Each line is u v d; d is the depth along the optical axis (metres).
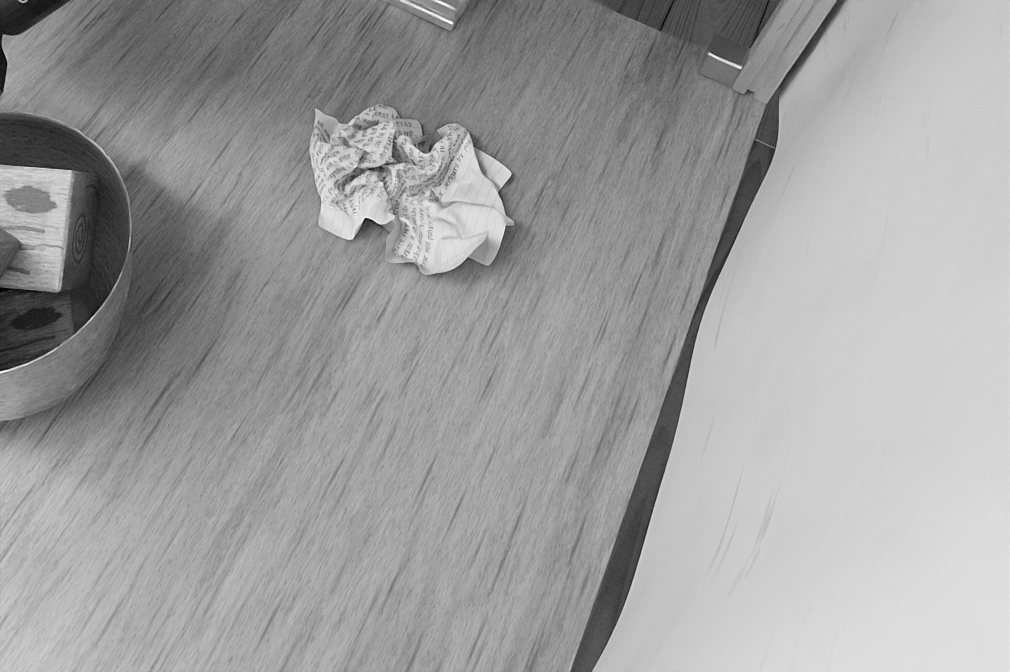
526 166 0.826
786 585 0.370
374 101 0.860
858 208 0.514
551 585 0.636
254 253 0.768
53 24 0.898
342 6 0.924
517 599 0.630
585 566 0.643
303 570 0.635
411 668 0.605
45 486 0.660
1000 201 0.361
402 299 0.750
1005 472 0.263
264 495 0.662
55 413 0.689
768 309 0.598
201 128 0.836
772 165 0.822
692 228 0.796
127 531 0.645
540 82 0.879
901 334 0.395
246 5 0.920
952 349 0.345
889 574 0.294
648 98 0.873
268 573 0.634
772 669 0.339
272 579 0.632
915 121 0.483
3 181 0.602
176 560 0.636
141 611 0.618
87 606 0.618
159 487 0.662
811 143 0.684
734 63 0.866
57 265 0.590
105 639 0.608
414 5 0.912
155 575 0.630
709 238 0.791
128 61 0.876
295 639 0.612
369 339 0.730
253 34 0.900
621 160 0.833
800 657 0.322
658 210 0.805
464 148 0.794
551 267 0.771
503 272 0.767
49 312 0.650
